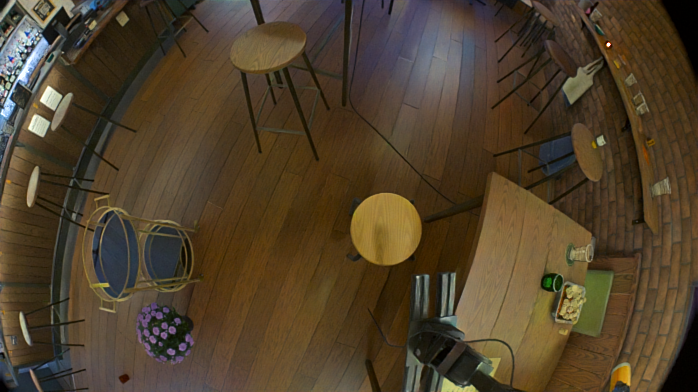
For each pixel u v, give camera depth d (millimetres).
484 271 589
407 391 476
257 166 1459
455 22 1828
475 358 332
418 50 1693
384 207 940
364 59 1656
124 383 1025
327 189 1422
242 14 1855
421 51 1691
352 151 1476
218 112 1561
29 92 494
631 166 584
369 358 1187
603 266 661
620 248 591
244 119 1539
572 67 822
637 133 432
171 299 1256
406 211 935
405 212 934
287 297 1280
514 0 1866
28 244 777
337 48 1687
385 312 1255
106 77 1349
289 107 1554
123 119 1598
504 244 605
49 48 995
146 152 1504
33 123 686
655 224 323
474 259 599
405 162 1458
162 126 1553
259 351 1195
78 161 1265
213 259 1326
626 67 507
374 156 1467
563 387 512
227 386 1120
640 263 397
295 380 1150
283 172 1448
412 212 934
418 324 520
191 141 1511
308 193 1417
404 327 1230
